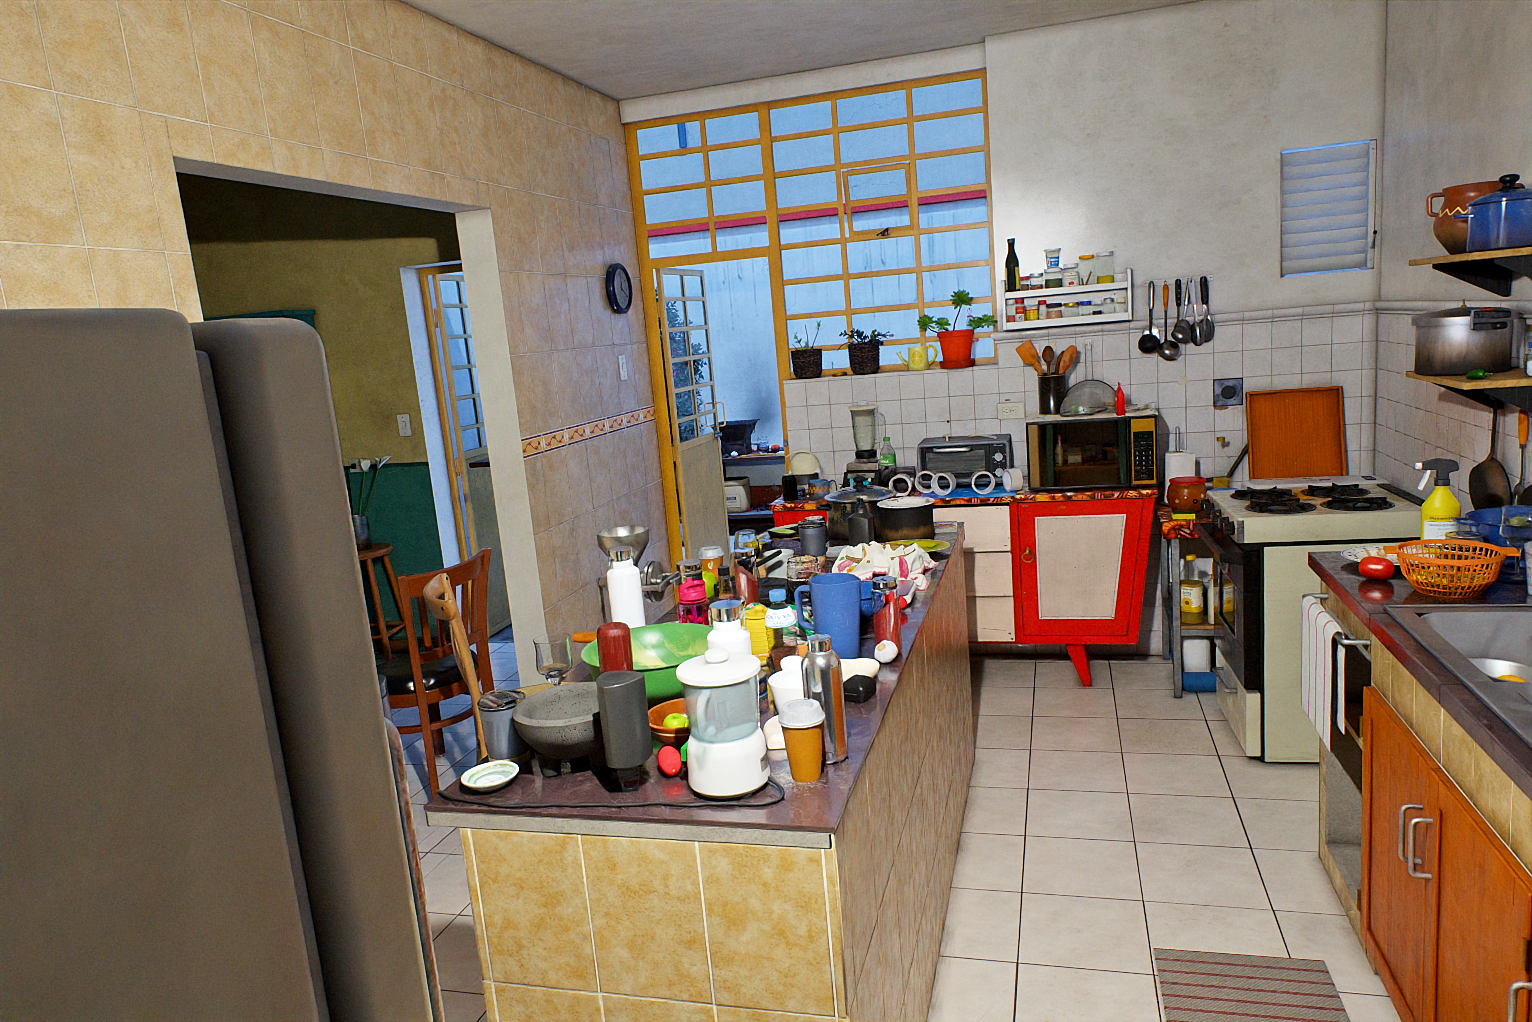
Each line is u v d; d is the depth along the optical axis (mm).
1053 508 4088
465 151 3551
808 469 4525
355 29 3014
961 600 3422
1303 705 2656
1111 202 4254
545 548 3995
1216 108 4086
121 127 2249
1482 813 1700
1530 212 2507
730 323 8135
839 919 1535
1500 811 1629
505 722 1801
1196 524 3775
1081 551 4096
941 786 2737
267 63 2672
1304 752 3391
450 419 6037
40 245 2061
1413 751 1951
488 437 3884
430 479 5382
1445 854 1824
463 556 5609
